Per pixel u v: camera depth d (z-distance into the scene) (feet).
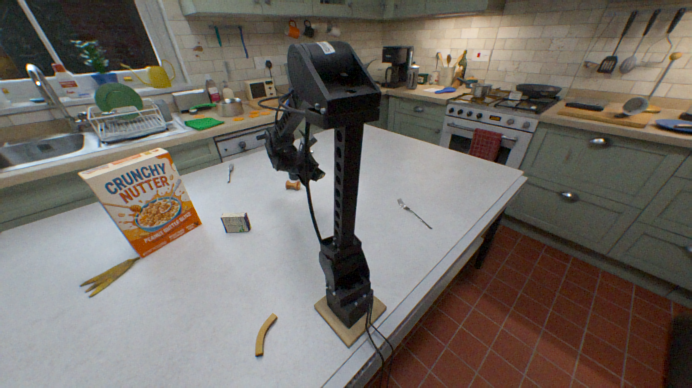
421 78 7.493
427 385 3.541
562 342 3.984
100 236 2.893
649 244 4.345
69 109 4.500
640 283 4.774
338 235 1.656
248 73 6.323
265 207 3.307
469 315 4.398
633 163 4.110
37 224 3.112
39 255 2.657
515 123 5.103
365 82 1.116
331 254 1.628
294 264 2.470
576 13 5.204
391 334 1.937
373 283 2.261
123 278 2.374
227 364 1.728
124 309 2.100
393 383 3.570
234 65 6.034
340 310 1.838
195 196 3.578
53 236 2.912
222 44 5.697
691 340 3.499
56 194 3.467
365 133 5.676
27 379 1.679
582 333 4.094
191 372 1.692
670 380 3.257
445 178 3.848
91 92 4.944
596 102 5.053
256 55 6.284
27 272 2.463
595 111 4.512
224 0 4.607
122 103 4.470
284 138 2.228
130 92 4.489
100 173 2.118
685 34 4.348
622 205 4.393
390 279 2.293
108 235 2.904
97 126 4.689
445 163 4.287
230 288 2.251
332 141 5.298
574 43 5.393
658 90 4.798
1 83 4.230
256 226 2.979
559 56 5.647
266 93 6.399
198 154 4.515
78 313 2.079
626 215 4.404
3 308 2.134
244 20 5.805
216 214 3.201
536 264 5.324
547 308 4.475
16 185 3.169
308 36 6.410
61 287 2.303
